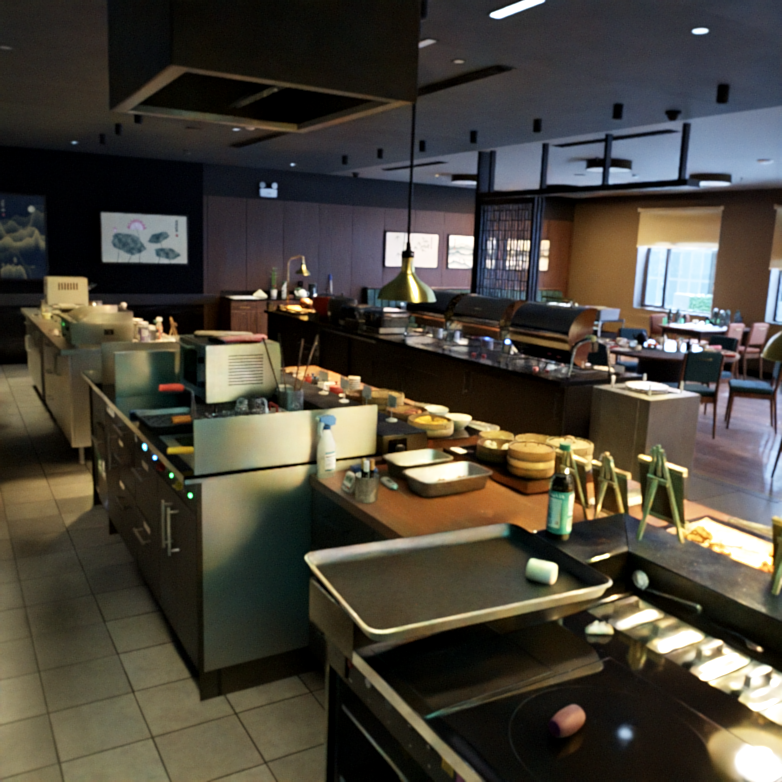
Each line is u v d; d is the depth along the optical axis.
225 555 2.751
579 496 2.484
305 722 2.710
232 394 3.685
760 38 3.741
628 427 4.667
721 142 7.058
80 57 4.710
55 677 2.916
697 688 1.433
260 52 2.527
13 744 2.514
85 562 3.974
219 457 2.673
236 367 3.670
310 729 2.671
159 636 3.260
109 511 4.284
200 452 2.633
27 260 9.819
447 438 3.320
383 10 2.728
